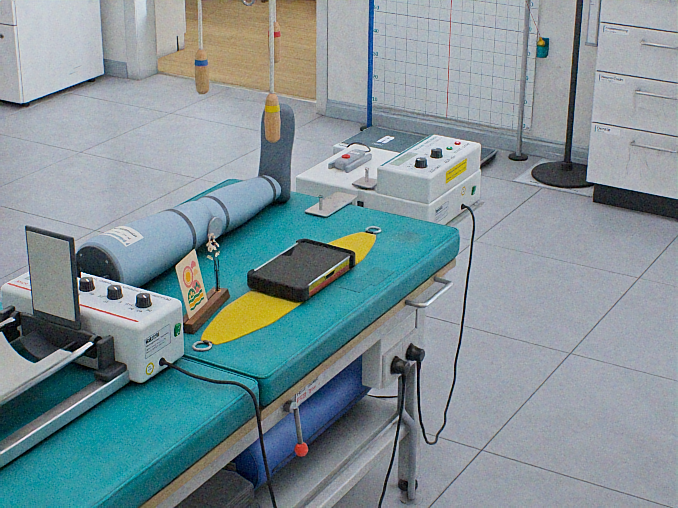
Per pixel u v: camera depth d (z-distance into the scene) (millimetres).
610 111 4723
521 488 3214
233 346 2505
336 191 3314
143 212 4827
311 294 2694
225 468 2771
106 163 5302
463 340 3924
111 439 2199
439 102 5573
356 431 3034
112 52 6406
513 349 3874
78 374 2400
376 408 3129
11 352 2341
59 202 4911
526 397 3618
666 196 4727
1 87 5941
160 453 2169
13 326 2431
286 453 2811
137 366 2338
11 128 5698
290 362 2474
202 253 2902
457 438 3422
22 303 2434
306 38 7123
